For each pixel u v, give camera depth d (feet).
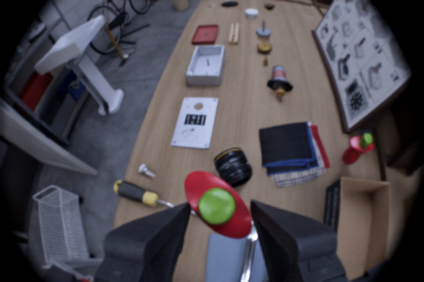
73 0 4.554
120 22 6.373
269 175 1.179
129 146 4.660
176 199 1.215
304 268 0.181
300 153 1.160
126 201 1.255
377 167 1.042
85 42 3.050
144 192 1.187
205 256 1.024
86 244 3.612
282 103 1.418
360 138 0.885
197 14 2.330
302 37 1.794
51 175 4.724
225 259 0.997
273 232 0.288
